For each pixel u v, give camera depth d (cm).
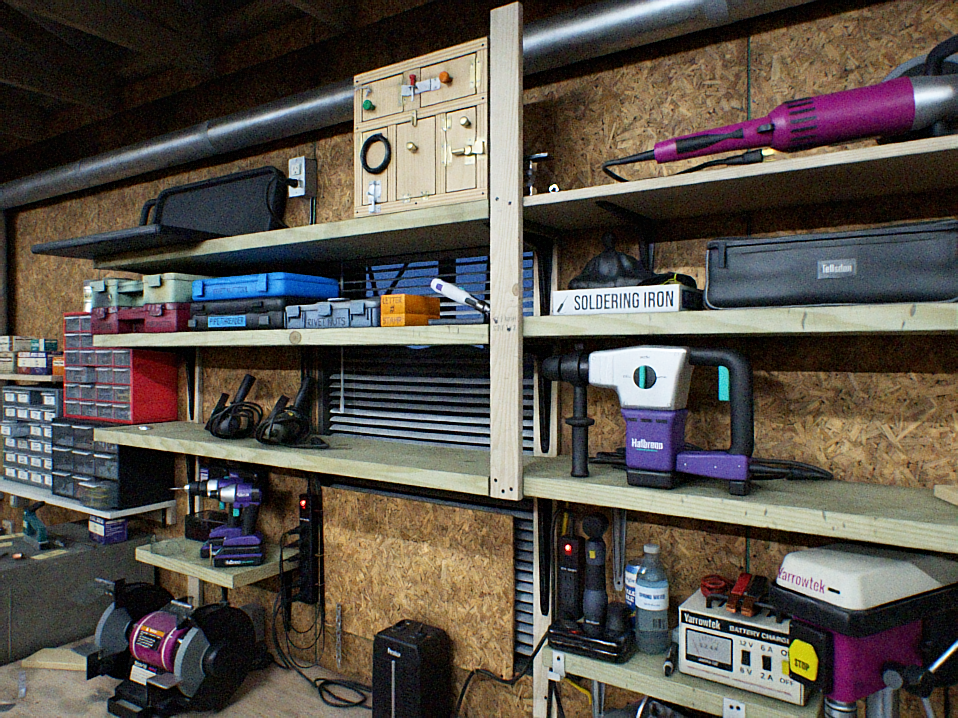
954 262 95.0
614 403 150.8
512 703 165.9
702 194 120.3
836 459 126.6
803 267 104.7
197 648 171.7
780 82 131.5
